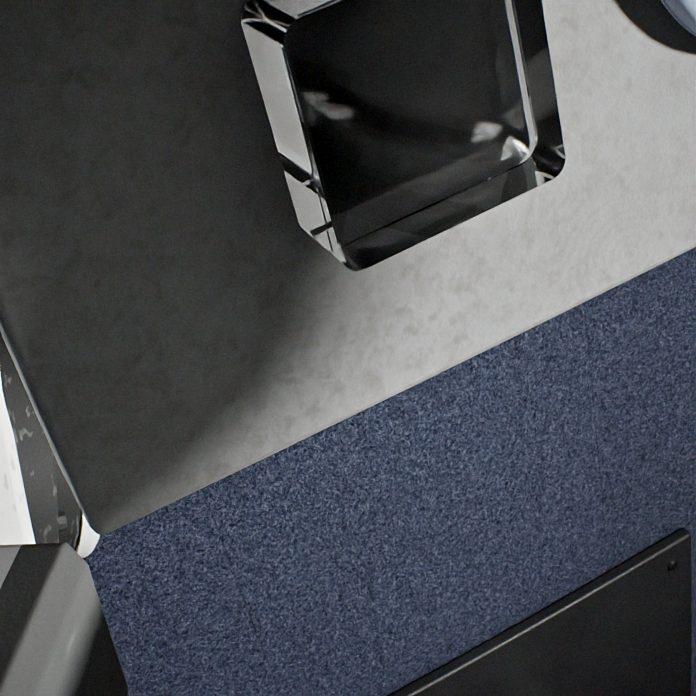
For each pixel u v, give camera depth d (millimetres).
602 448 1555
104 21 197
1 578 100
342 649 1502
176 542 1299
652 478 1635
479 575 1557
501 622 1626
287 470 1325
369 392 261
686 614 1800
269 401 249
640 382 1530
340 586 1447
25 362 220
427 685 1584
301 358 248
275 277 236
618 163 264
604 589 1665
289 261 236
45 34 193
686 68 260
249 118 218
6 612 96
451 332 264
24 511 431
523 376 1426
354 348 253
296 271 238
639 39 250
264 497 1327
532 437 1482
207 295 231
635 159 265
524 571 1597
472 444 1439
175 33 203
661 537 1710
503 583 1588
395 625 1527
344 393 258
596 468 1568
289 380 249
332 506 1380
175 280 226
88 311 220
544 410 1470
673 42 255
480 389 1403
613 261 277
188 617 1358
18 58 193
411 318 257
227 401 244
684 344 1537
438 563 1509
